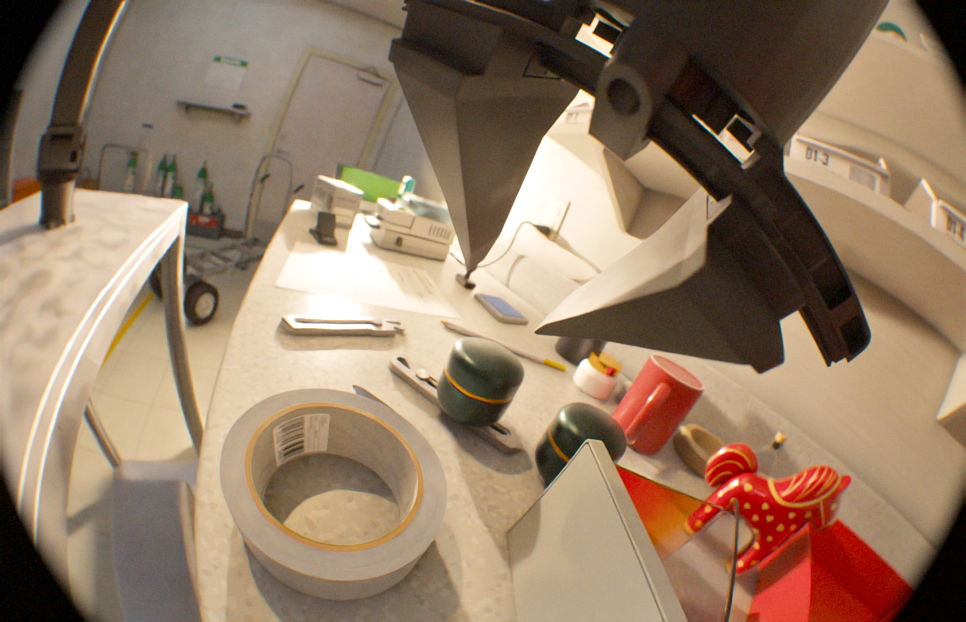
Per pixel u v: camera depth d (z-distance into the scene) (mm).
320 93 2166
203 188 1825
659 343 56
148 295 1001
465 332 407
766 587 78
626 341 66
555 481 129
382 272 512
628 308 57
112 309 116
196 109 1492
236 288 1626
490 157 72
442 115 55
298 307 290
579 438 180
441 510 109
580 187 693
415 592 92
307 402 134
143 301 939
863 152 165
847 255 197
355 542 106
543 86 66
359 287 410
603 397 372
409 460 134
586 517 95
